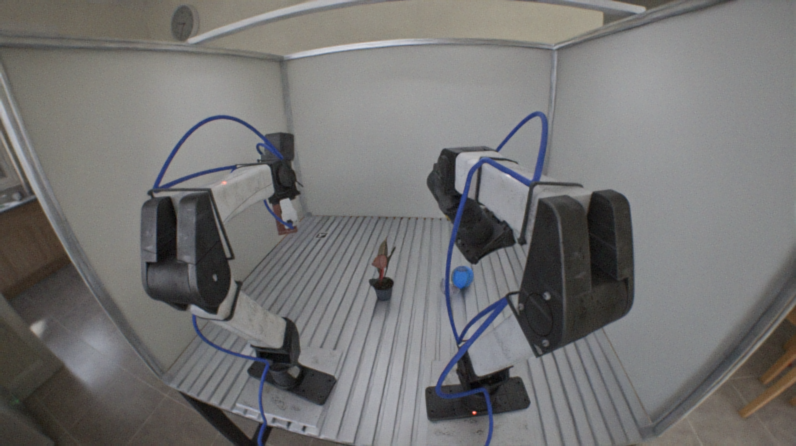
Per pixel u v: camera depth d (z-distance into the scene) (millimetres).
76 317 1422
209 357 544
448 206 420
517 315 244
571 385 452
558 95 844
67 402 852
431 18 1260
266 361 442
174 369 498
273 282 819
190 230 232
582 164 717
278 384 472
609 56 512
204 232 247
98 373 1052
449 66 902
